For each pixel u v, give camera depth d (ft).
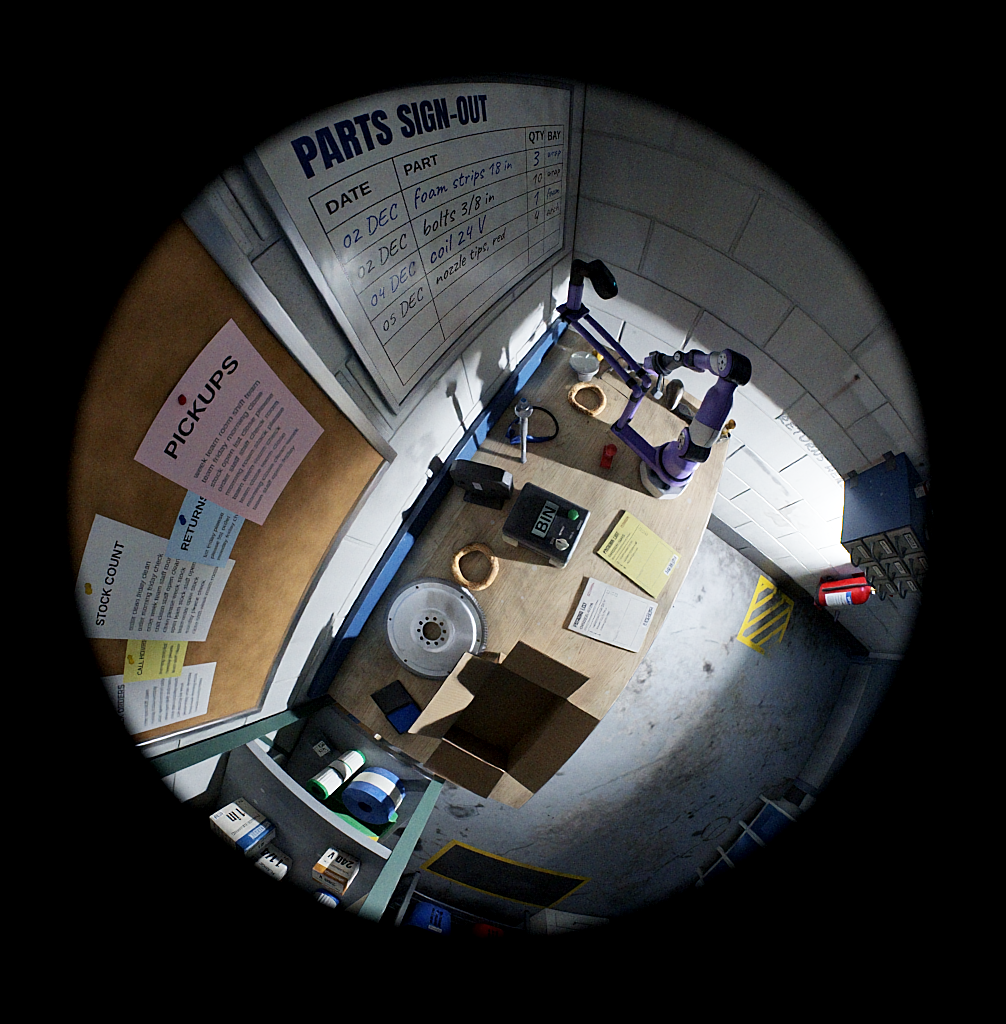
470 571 2.616
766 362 1.886
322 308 0.825
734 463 3.395
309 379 0.937
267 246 0.472
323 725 2.251
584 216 1.760
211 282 0.372
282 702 1.741
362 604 2.305
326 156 0.348
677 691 4.547
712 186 0.866
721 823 3.097
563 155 1.026
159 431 0.441
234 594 0.986
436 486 2.514
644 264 1.934
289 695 1.823
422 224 0.868
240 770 1.036
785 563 4.105
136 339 0.261
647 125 0.677
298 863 0.774
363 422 1.336
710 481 2.671
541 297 2.338
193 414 0.540
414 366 1.501
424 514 2.582
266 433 0.869
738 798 3.291
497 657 2.352
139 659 0.456
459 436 2.571
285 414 0.913
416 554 2.680
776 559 4.264
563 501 2.348
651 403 2.926
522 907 2.773
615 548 2.576
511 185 1.014
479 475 2.294
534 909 2.715
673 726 4.326
